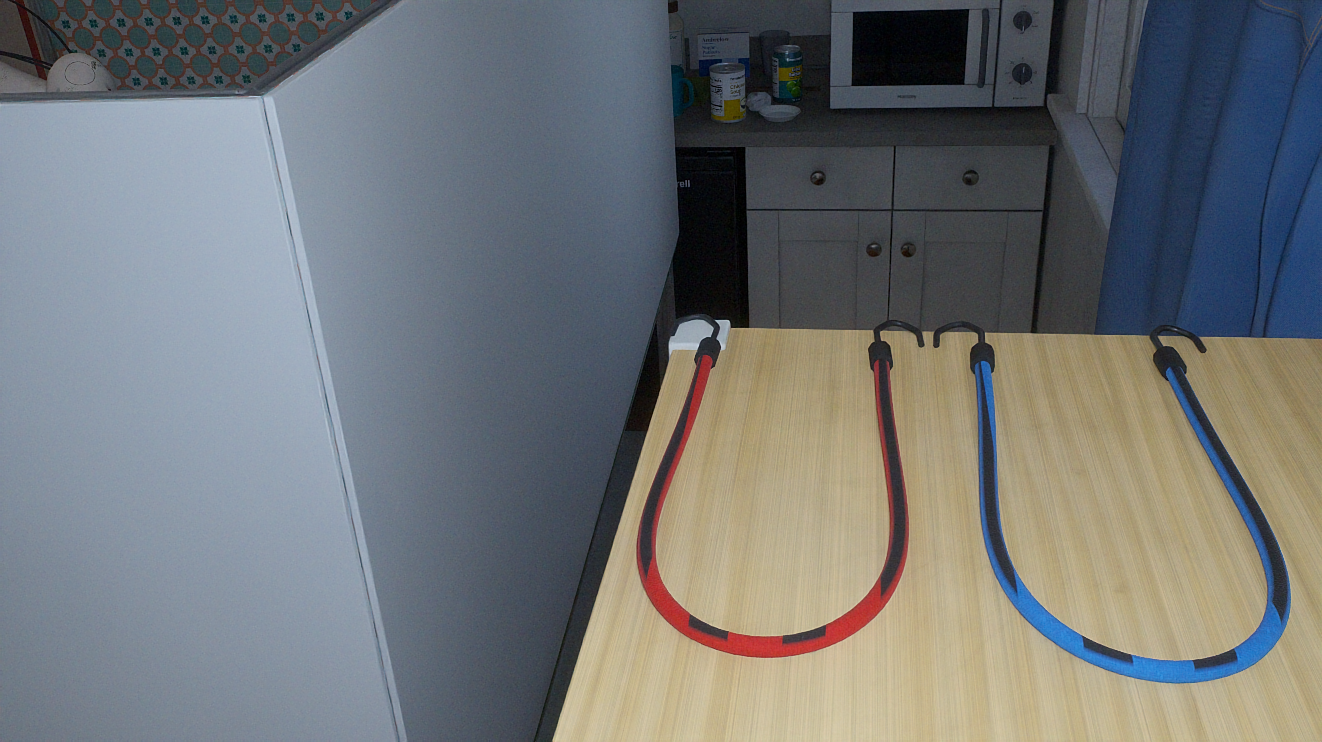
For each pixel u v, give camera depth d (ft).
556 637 4.629
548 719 6.562
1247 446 1.839
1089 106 7.088
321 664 2.849
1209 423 1.853
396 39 2.840
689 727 1.394
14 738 3.110
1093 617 1.521
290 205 2.308
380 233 2.752
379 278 2.749
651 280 7.059
